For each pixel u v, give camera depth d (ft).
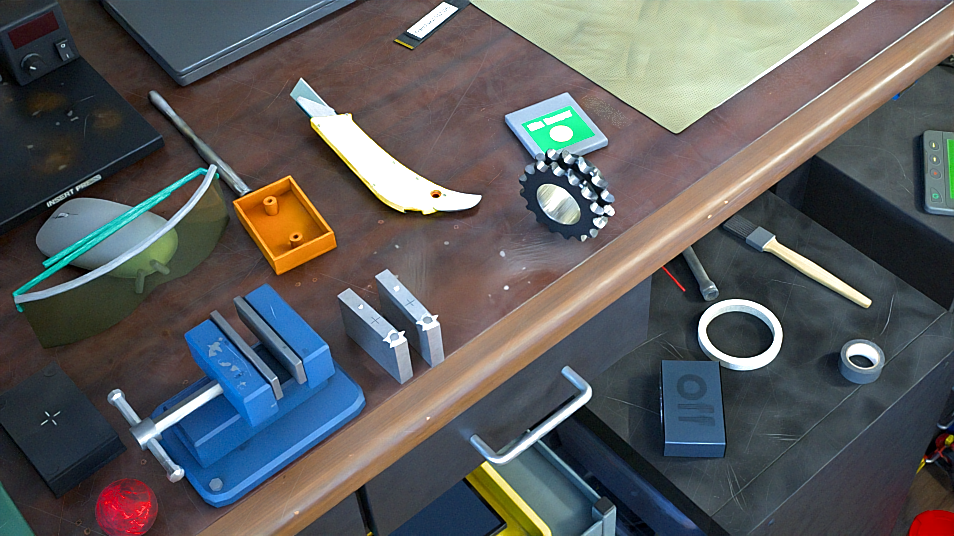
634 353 4.292
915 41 3.180
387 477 2.611
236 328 2.661
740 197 2.877
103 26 3.443
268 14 3.329
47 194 2.911
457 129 3.056
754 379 4.185
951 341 4.243
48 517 2.366
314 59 3.282
